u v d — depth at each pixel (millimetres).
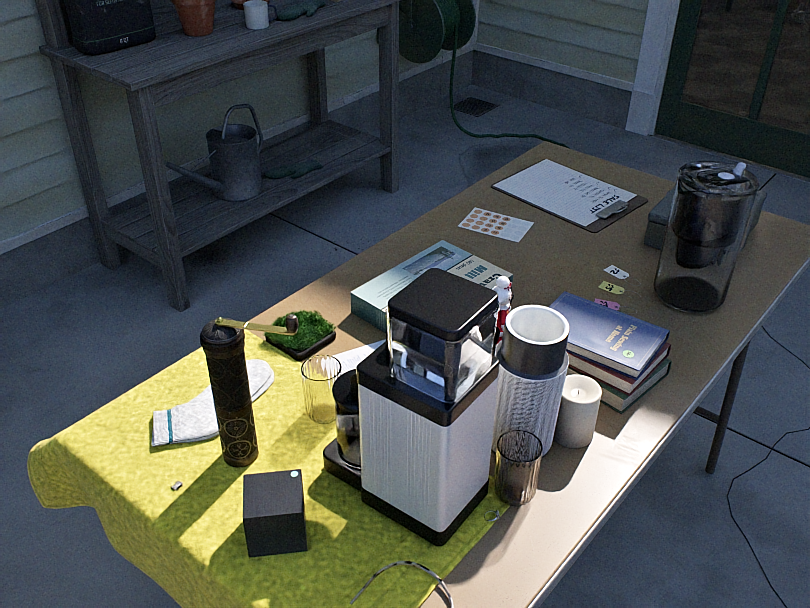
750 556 2034
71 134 2784
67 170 2879
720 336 1553
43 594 1942
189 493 1233
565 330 1175
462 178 3685
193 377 1449
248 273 3057
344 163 3313
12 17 2529
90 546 2054
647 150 3925
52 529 2096
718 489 2209
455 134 4070
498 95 4488
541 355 1159
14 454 2308
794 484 2224
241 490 1238
